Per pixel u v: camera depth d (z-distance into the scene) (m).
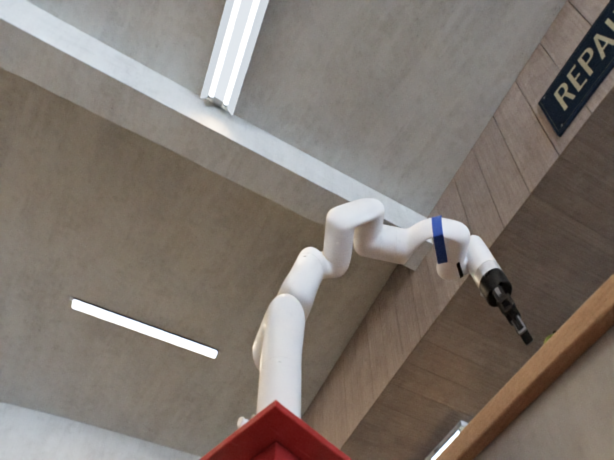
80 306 3.686
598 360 0.791
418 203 3.248
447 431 3.521
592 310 0.790
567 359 0.828
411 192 3.201
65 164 3.066
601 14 2.292
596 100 2.197
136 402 4.369
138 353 4.021
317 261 1.258
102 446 4.478
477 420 0.965
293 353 1.034
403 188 3.183
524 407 0.900
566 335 0.823
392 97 2.844
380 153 3.041
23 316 3.772
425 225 1.354
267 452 0.876
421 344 3.024
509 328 2.950
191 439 4.689
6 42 2.441
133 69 2.658
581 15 2.443
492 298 1.298
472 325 2.935
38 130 2.942
